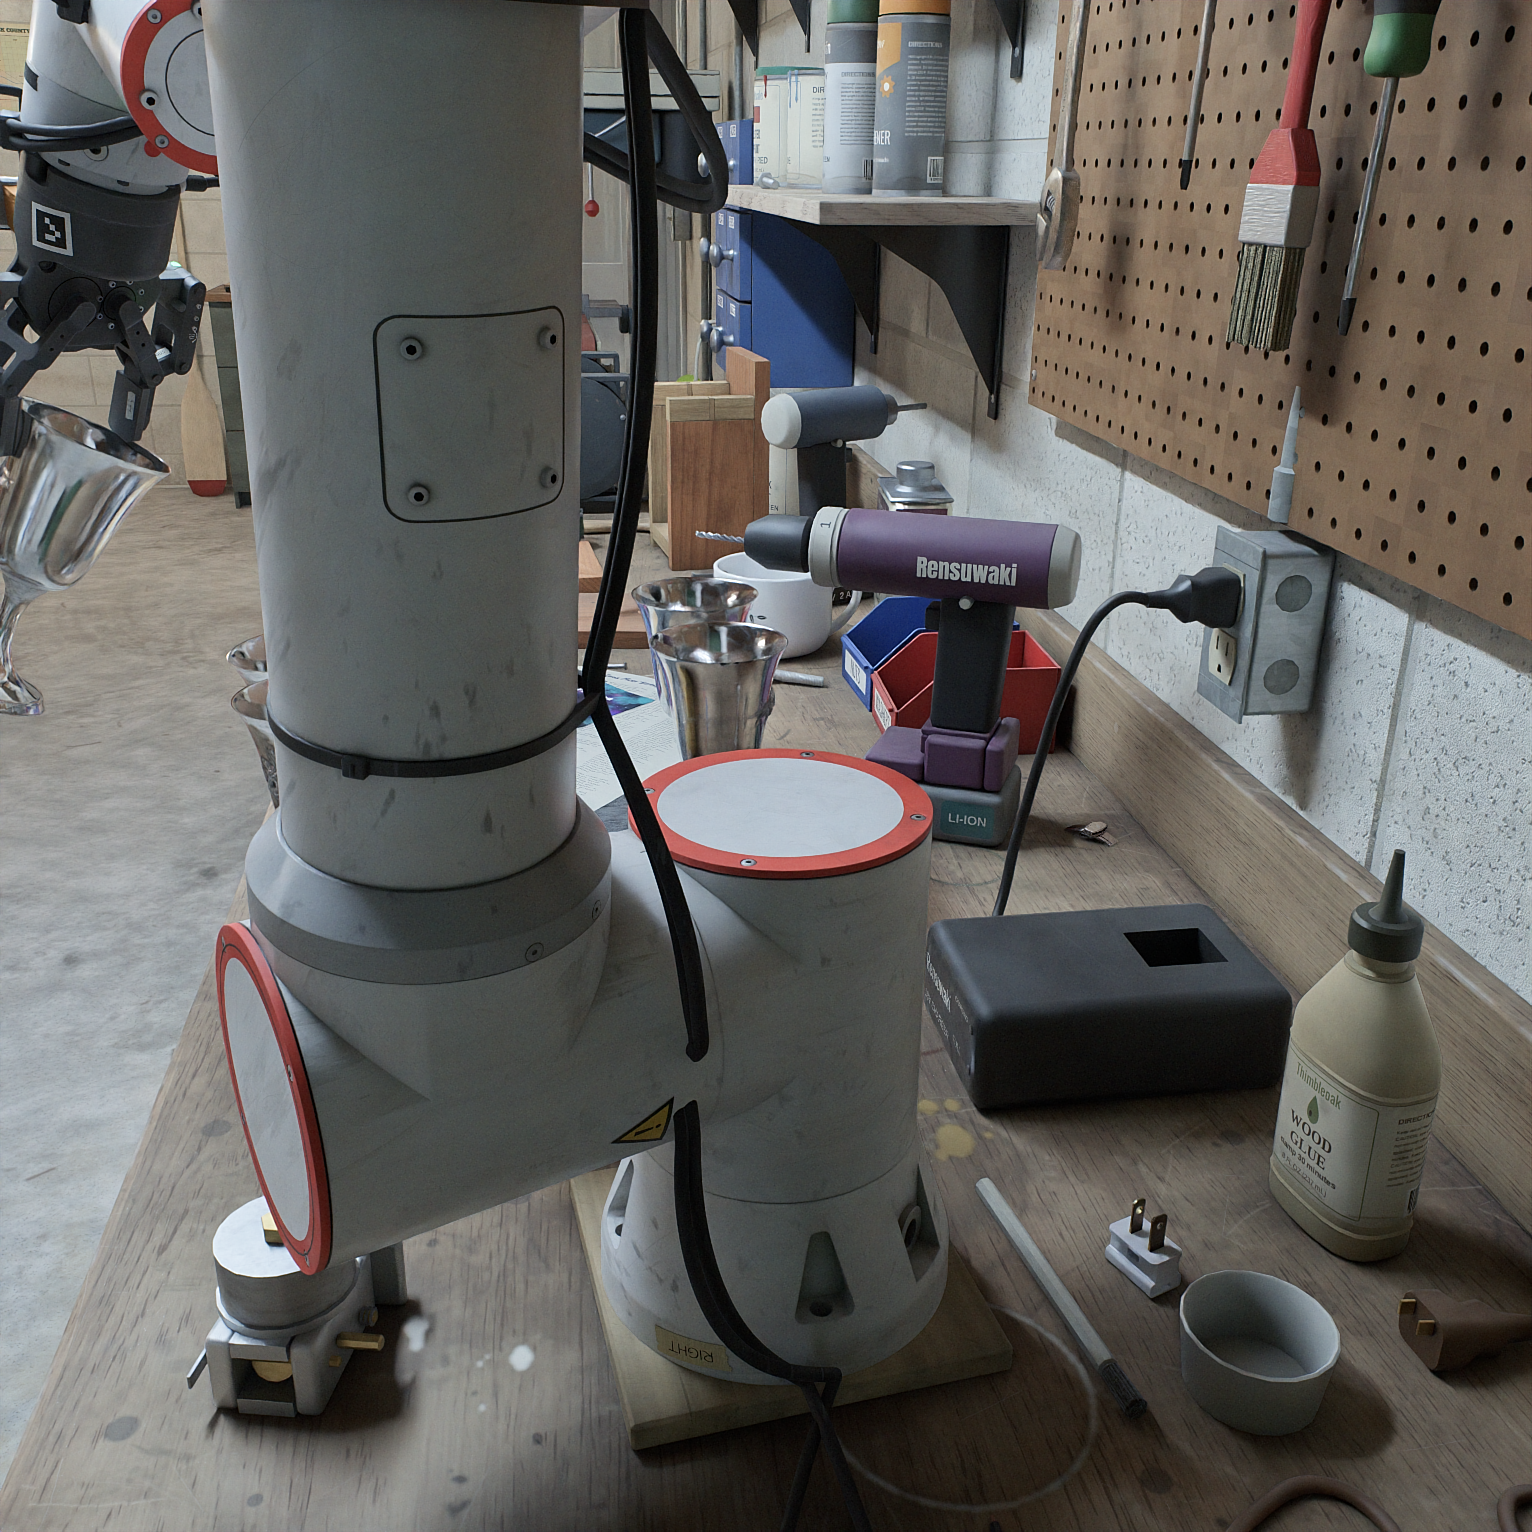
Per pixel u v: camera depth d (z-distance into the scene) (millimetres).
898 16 1357
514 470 393
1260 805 915
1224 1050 770
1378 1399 594
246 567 5275
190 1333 620
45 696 4003
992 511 1489
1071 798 1148
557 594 424
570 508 421
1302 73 761
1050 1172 722
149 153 760
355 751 418
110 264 787
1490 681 725
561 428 404
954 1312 616
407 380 370
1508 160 656
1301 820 892
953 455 1615
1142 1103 776
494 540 398
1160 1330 626
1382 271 753
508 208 363
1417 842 792
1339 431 798
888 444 1906
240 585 5054
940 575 1007
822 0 2191
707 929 516
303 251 358
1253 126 877
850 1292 577
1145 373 1042
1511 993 709
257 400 387
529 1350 611
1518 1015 690
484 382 377
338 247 356
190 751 3648
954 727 1057
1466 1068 722
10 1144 2204
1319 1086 659
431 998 442
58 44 725
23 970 2668
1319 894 849
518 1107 474
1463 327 691
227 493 6414
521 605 412
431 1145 462
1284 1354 613
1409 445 736
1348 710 850
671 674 943
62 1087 2337
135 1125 2247
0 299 776
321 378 371
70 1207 2074
